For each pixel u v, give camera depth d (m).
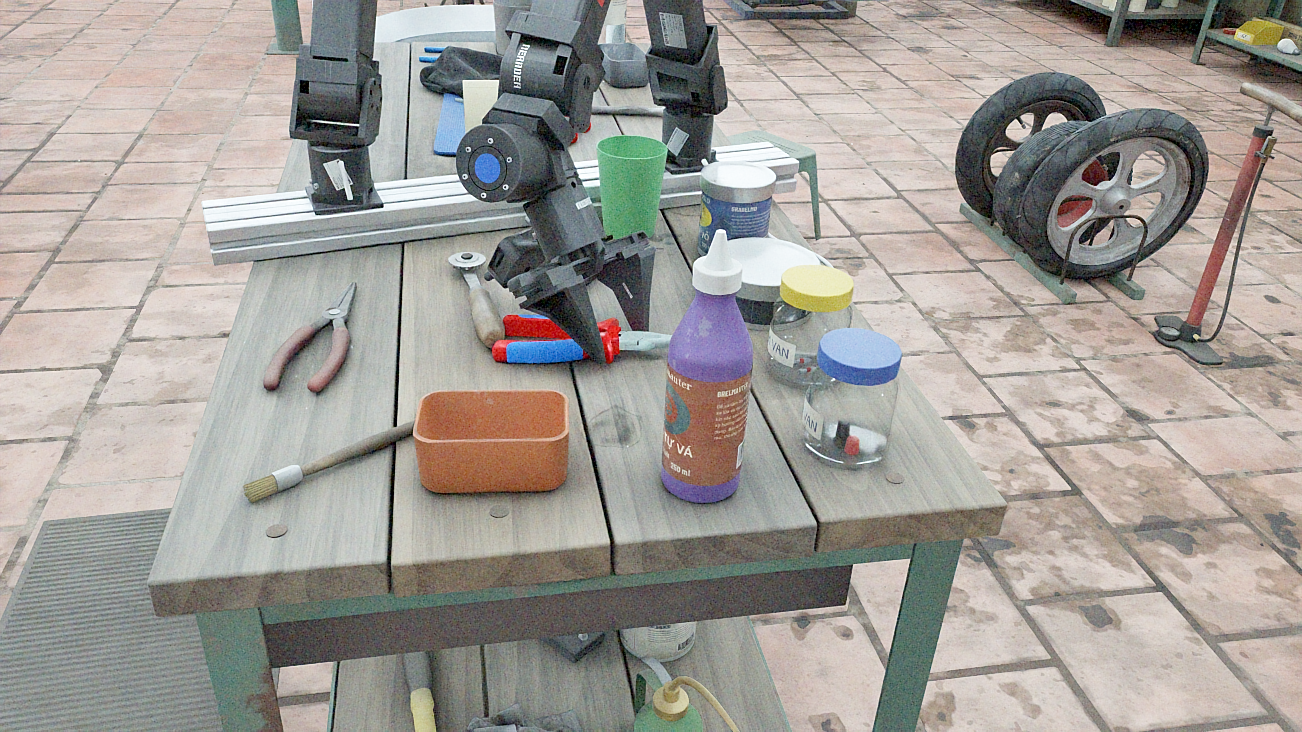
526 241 0.936
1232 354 2.530
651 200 1.118
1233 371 2.458
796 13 5.555
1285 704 1.579
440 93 1.572
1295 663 1.653
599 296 1.023
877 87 4.475
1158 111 2.533
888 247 2.997
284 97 3.956
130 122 3.618
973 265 2.920
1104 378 2.402
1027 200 2.633
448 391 0.768
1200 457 2.139
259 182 3.200
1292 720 1.553
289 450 0.779
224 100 3.886
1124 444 2.168
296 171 1.276
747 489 0.763
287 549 0.685
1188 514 1.971
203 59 4.346
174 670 1.529
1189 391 2.368
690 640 1.336
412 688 1.238
